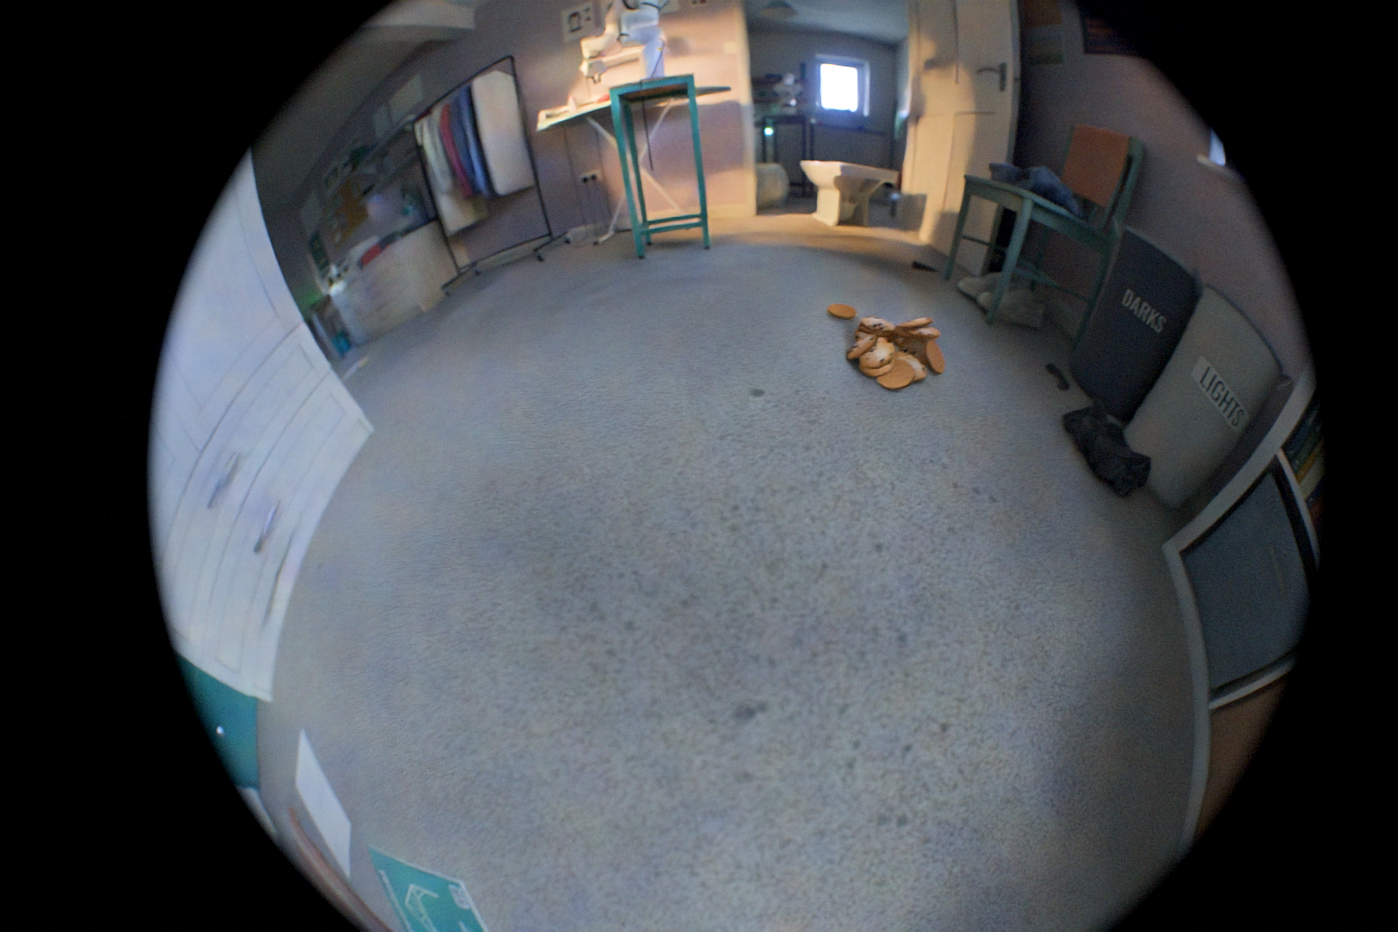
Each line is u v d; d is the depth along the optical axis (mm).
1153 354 349
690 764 263
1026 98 409
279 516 307
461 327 1084
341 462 571
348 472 582
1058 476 444
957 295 927
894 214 1787
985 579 358
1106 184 304
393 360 1079
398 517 470
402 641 320
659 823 218
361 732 199
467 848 144
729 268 1049
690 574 398
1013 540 385
